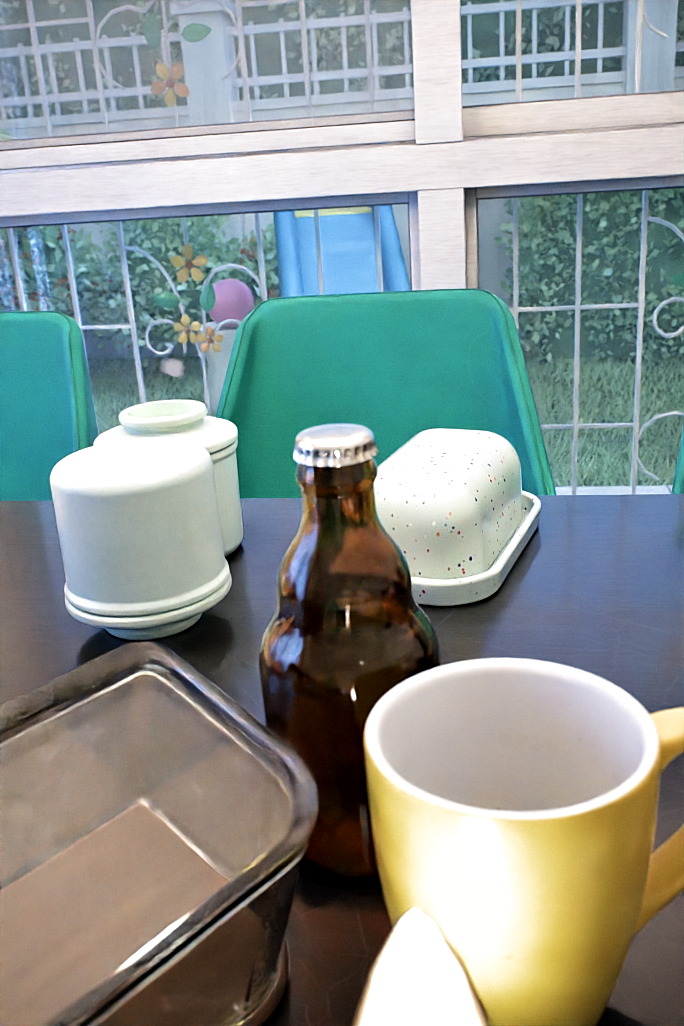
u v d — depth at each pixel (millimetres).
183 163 1928
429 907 276
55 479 570
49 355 1319
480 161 1844
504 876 260
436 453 684
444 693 331
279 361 1302
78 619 588
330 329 1288
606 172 1818
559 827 254
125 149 1951
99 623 578
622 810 260
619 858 266
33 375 1330
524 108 1881
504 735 340
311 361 1298
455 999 221
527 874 258
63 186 1980
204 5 1842
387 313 1275
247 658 572
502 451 708
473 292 1259
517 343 1226
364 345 1285
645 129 1783
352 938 359
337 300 1284
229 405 1266
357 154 1873
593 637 569
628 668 533
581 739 326
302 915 372
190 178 1936
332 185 1900
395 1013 220
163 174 1941
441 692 330
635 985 331
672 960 340
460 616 606
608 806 257
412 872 276
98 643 603
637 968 338
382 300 1275
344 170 1887
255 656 573
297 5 1818
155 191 1955
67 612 649
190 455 585
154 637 600
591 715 320
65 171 1968
